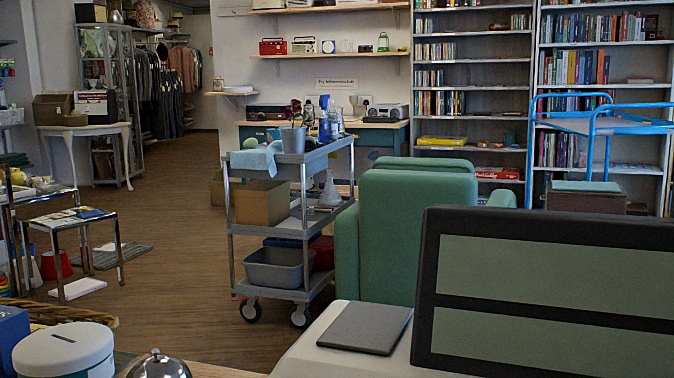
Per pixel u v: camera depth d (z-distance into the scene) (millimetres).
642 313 364
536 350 379
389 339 434
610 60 4385
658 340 358
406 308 486
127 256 4070
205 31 10625
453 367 395
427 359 401
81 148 6421
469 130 4844
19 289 3549
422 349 403
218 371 777
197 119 11059
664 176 4166
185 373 709
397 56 4950
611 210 2578
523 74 4613
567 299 379
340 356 419
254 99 5497
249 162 2808
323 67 5202
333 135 3161
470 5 4643
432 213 418
